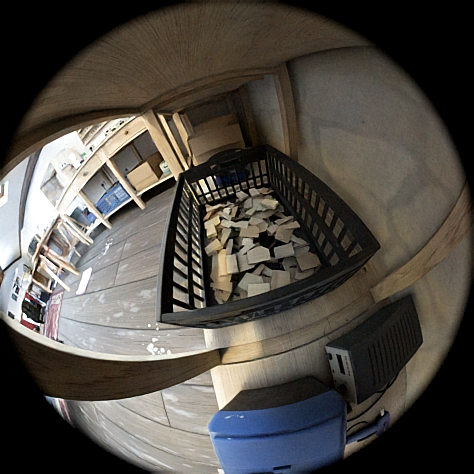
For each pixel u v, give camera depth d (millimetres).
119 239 1047
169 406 252
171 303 190
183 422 197
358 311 231
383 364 64
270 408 94
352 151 244
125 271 767
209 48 65
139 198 1147
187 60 88
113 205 1119
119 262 849
